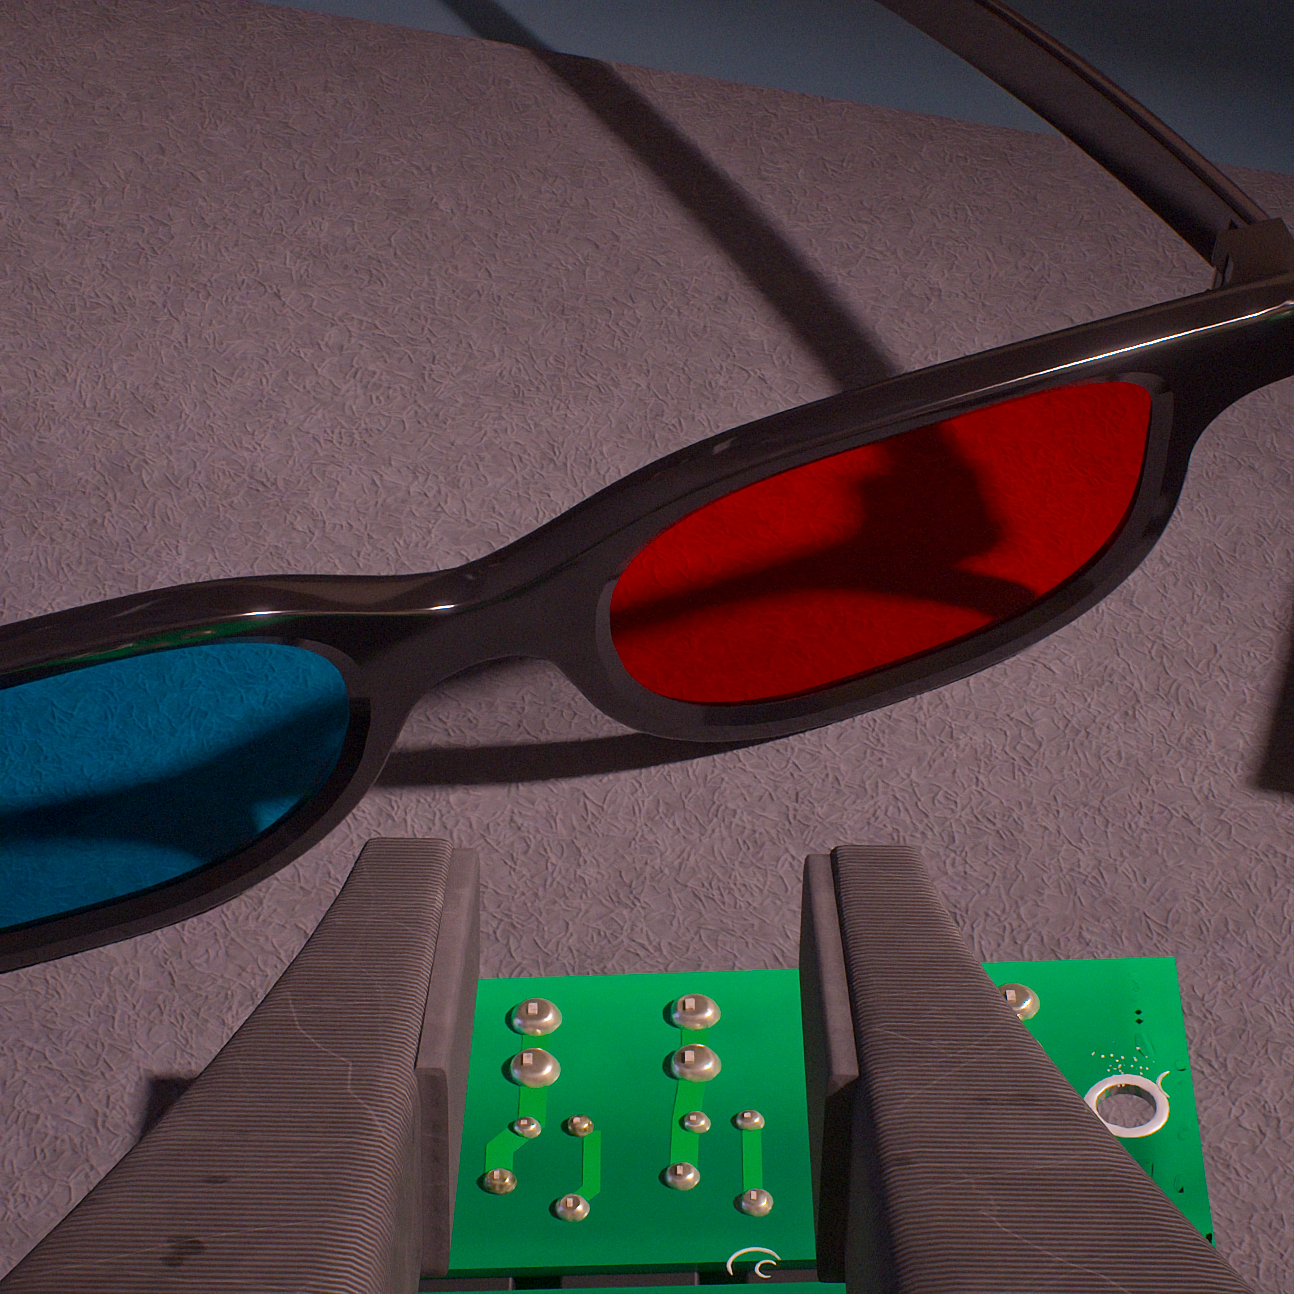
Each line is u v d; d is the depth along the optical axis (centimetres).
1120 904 27.4
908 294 31.9
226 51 33.9
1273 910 27.4
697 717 27.6
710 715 27.7
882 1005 12.7
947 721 28.6
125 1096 26.0
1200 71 34.5
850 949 13.3
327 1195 11.2
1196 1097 26.2
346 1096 11.9
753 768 28.2
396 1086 12.1
